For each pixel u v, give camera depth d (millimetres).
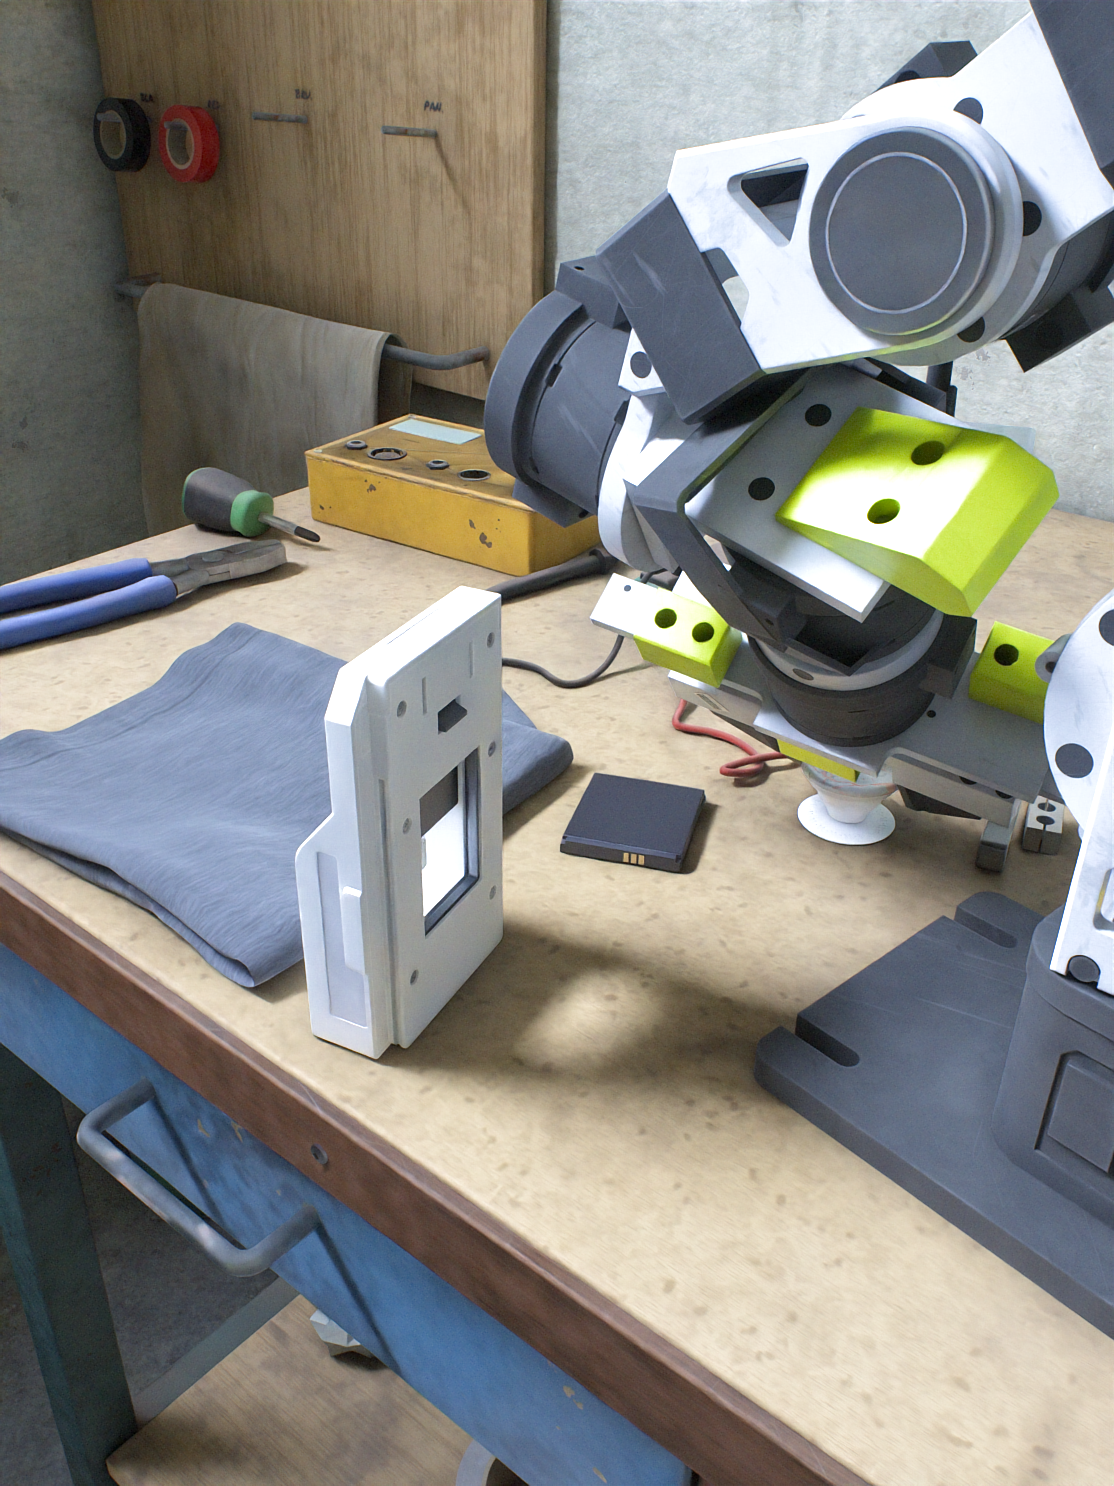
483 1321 436
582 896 483
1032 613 705
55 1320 842
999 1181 358
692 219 312
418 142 1050
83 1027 567
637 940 462
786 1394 315
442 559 759
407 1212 378
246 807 515
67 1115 1489
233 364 1194
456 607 388
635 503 338
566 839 504
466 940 433
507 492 733
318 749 554
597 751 574
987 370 845
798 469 338
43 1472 1136
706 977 445
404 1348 483
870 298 290
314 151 1127
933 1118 377
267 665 606
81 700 607
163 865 458
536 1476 454
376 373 1083
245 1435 938
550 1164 374
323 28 1069
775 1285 341
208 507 775
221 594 712
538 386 376
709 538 792
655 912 476
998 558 303
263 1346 998
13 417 1332
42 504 1389
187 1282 1302
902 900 484
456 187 1043
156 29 1195
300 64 1100
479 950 445
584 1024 424
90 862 482
